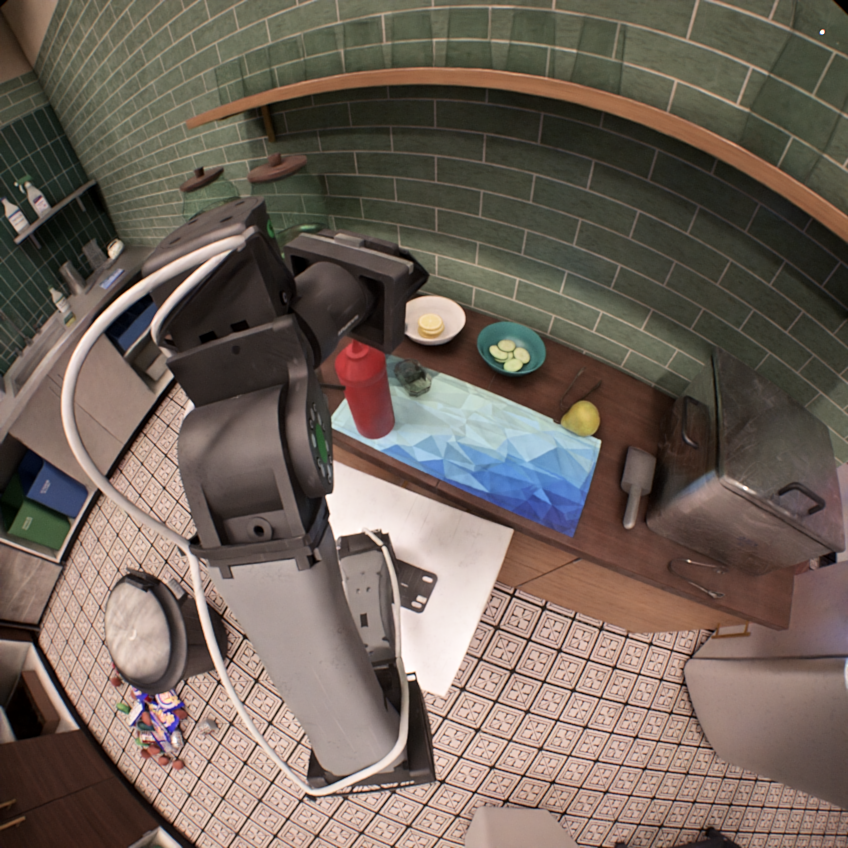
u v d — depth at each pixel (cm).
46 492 112.1
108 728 83.5
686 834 52.2
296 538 12.6
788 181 15.8
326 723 14.1
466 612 53.4
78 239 113.5
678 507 47.2
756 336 45.4
